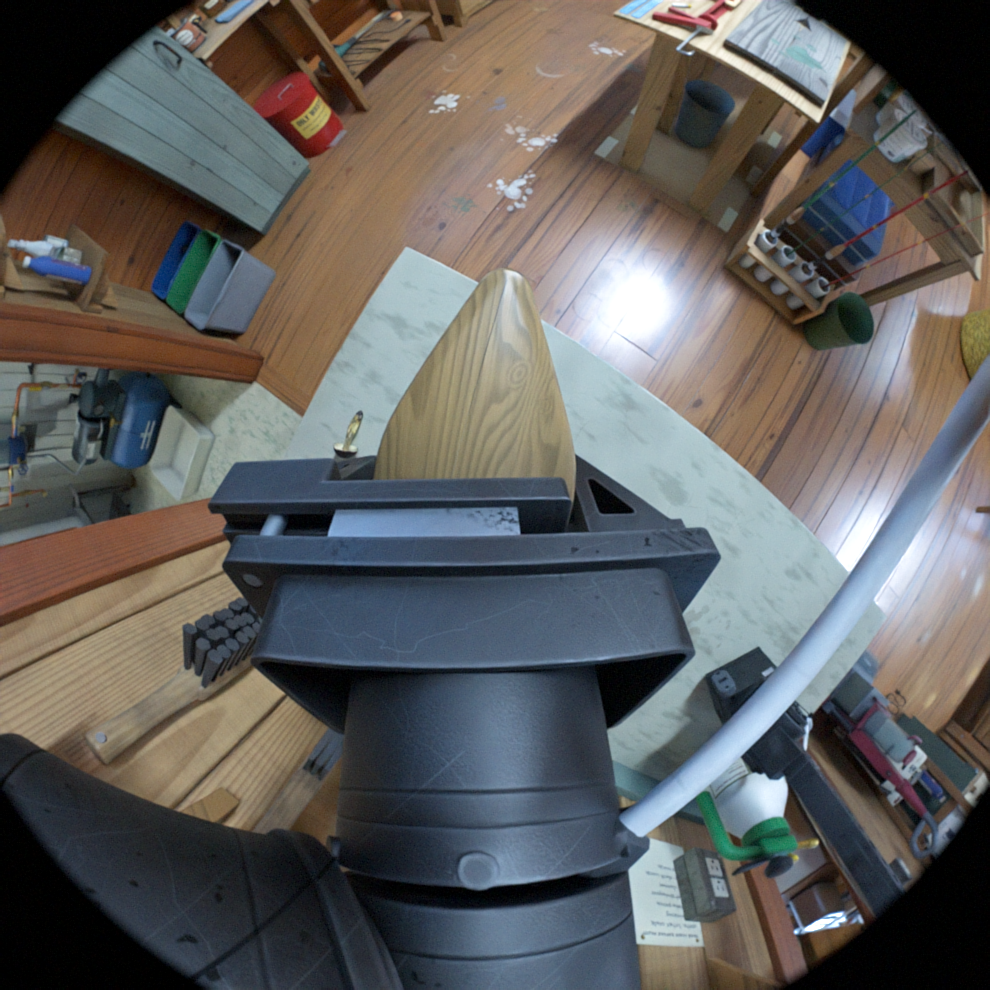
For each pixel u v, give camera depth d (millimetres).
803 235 958
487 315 97
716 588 467
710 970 172
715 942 219
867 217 736
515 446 110
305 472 86
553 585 69
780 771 278
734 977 131
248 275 1251
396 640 60
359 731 58
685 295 1205
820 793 225
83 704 172
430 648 60
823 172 601
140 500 1718
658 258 1198
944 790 633
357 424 492
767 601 458
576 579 70
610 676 103
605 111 1104
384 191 1292
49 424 1030
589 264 1241
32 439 945
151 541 363
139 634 275
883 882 97
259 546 69
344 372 497
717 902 257
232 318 1328
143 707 197
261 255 1404
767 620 461
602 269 1237
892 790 804
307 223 1354
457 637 61
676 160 1105
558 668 64
